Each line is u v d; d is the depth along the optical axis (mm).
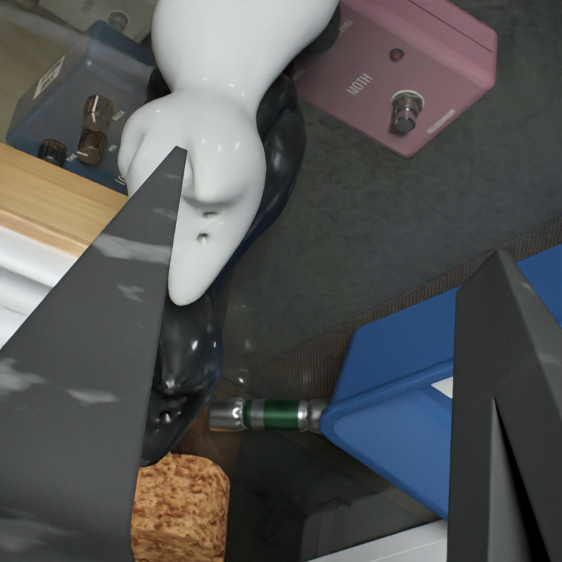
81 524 108
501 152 1763
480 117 1718
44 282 394
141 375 124
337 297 2071
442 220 1890
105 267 133
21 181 407
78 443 115
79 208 412
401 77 659
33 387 117
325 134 1784
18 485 109
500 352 161
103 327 126
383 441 476
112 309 129
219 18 297
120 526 110
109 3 982
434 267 1978
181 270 278
